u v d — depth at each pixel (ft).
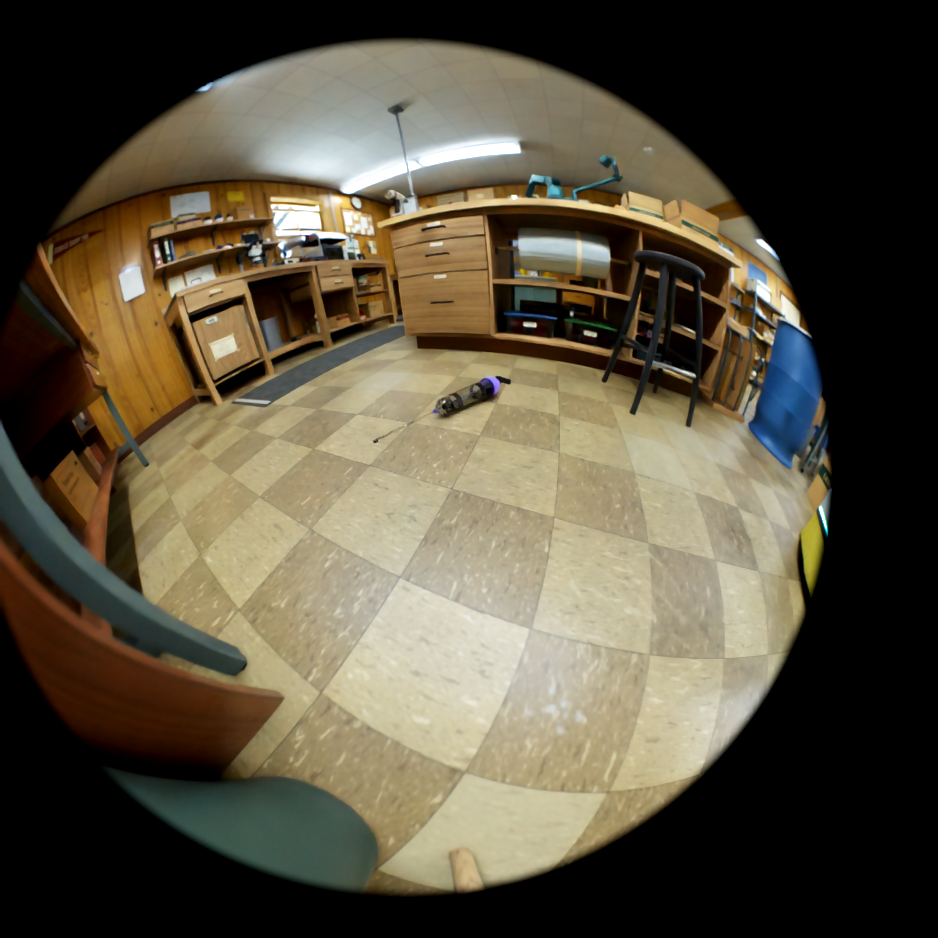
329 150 3.263
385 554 1.398
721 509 0.927
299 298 6.762
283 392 4.175
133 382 3.752
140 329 3.420
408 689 0.807
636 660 0.599
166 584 1.255
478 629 0.984
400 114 1.878
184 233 2.924
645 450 1.687
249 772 0.390
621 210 1.266
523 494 1.590
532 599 1.039
